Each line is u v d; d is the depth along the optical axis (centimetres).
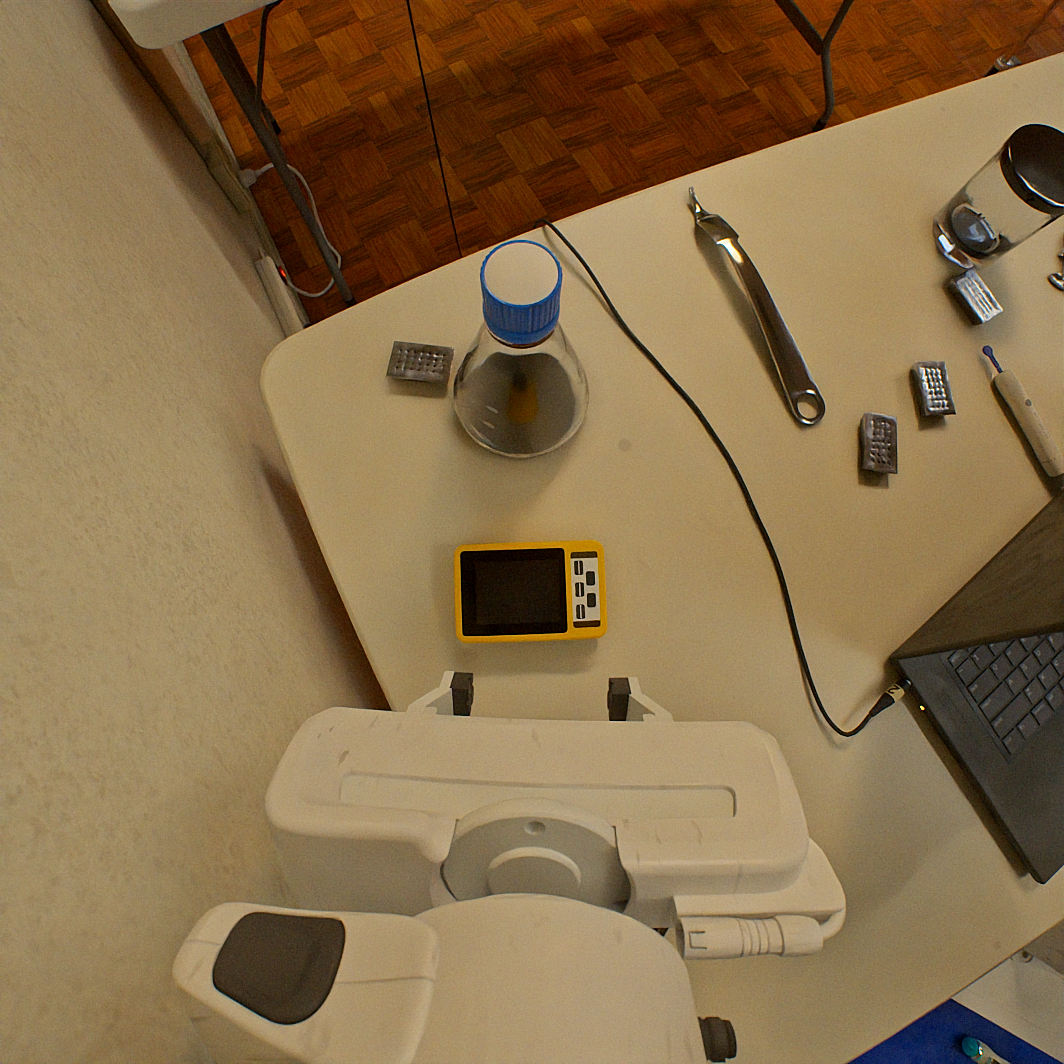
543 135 125.5
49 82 35.4
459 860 15.8
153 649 21.2
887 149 44.2
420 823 14.8
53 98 35.0
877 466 39.0
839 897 14.4
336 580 38.7
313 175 123.3
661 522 39.4
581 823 15.0
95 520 21.3
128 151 47.2
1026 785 35.6
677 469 39.9
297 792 16.1
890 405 40.9
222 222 77.5
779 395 40.8
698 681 38.0
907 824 36.8
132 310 33.7
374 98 126.6
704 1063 9.5
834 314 41.8
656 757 19.0
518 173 123.8
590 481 39.7
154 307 37.7
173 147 67.2
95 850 14.0
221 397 43.9
